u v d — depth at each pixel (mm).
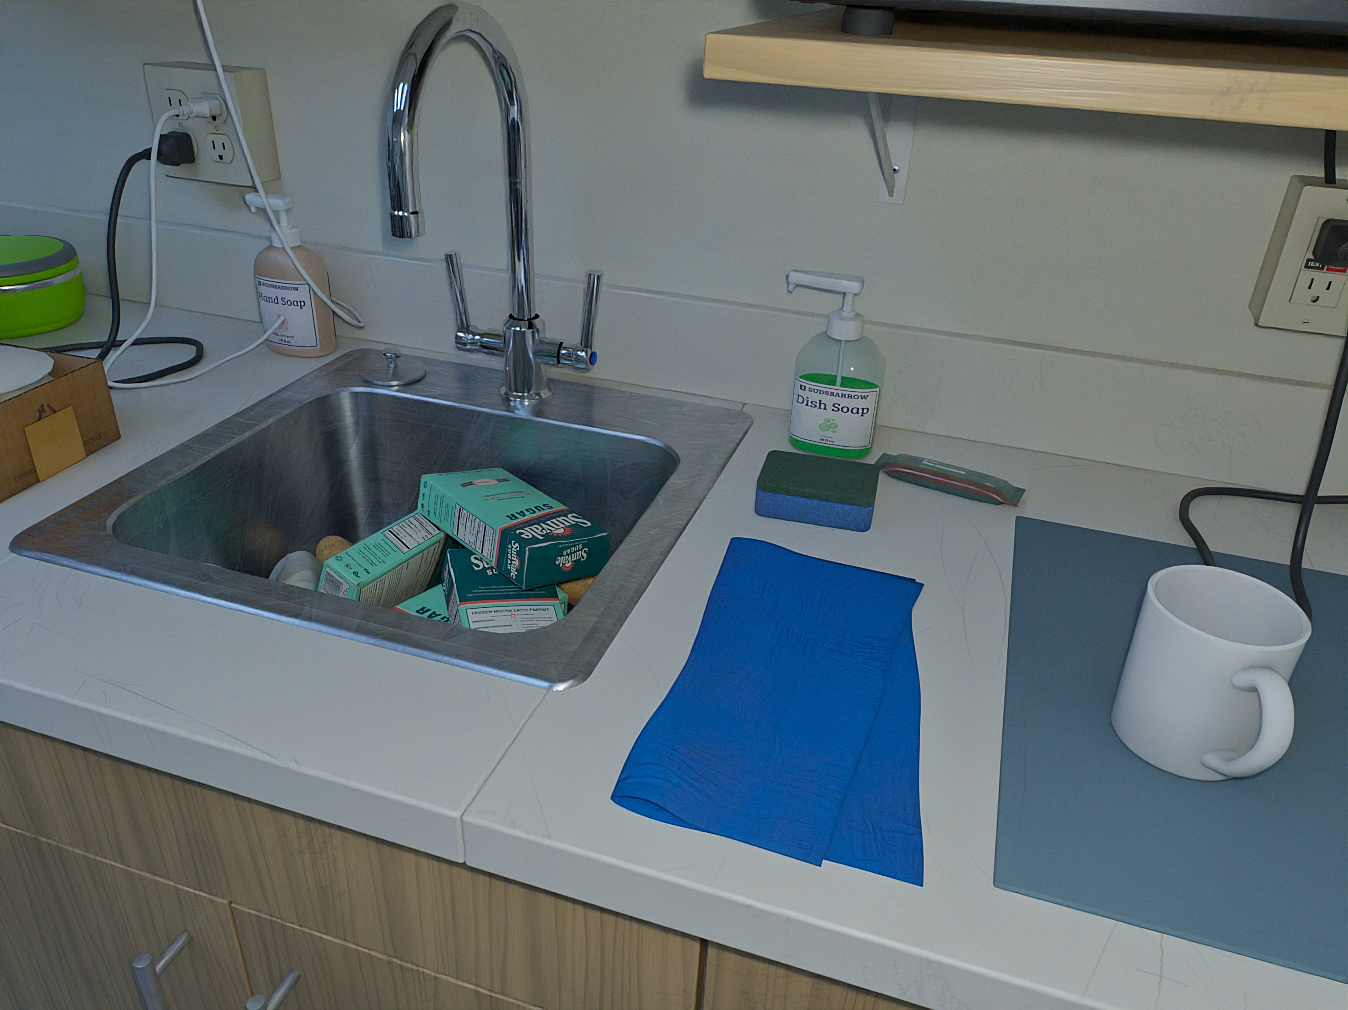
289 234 1031
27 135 1180
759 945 500
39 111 1159
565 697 614
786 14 866
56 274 1096
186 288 1183
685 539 784
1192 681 539
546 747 575
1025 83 434
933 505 850
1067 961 466
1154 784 564
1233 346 874
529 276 948
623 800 537
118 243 1185
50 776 696
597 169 981
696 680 608
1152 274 868
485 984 644
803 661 651
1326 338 848
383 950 664
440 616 892
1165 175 831
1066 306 902
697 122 931
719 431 957
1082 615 708
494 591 865
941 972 468
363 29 992
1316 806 554
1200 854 521
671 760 550
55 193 1206
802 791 549
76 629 653
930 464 880
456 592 854
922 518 829
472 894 605
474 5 775
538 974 621
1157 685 556
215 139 1046
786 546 781
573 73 946
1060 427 933
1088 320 902
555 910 587
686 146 944
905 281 937
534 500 913
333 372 1045
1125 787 561
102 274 1214
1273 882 507
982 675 650
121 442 890
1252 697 533
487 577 876
